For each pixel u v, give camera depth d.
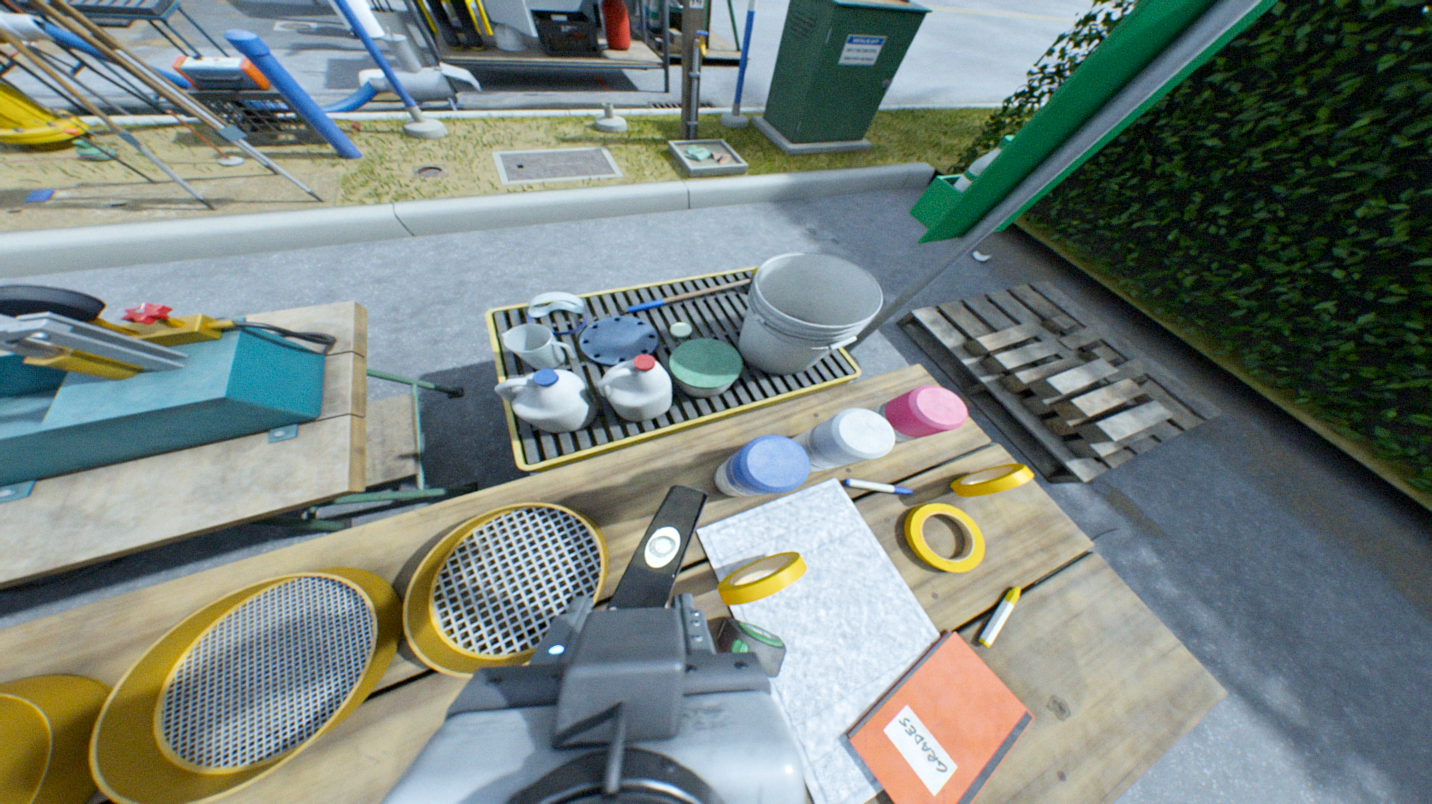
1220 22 0.456
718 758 0.087
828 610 0.456
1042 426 1.440
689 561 0.473
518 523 0.465
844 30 1.915
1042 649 0.464
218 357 0.574
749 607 0.448
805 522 0.515
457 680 0.383
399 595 0.417
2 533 0.545
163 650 0.346
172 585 0.399
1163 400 1.603
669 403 0.932
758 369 1.085
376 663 0.359
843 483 0.559
